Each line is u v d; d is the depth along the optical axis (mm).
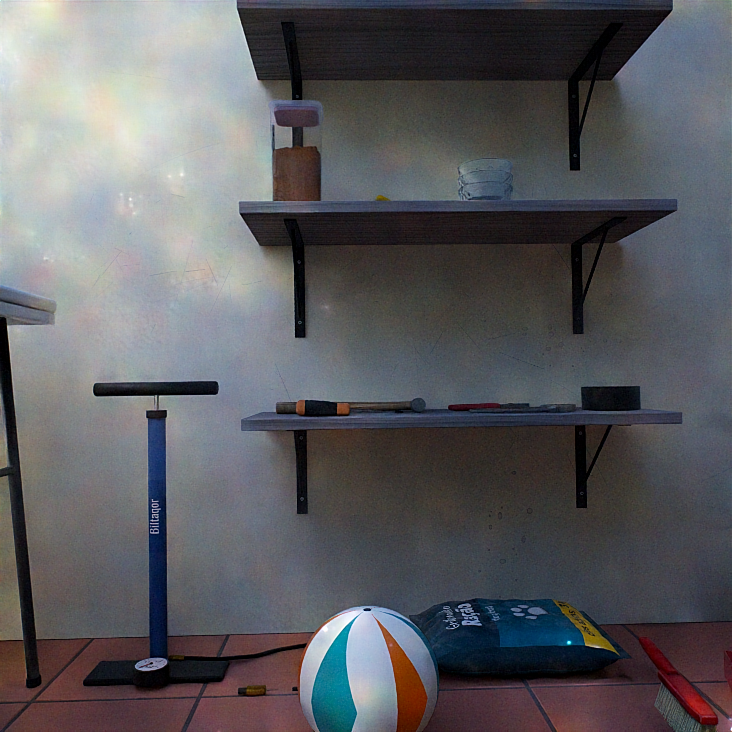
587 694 1200
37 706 1184
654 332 1558
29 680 1255
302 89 1542
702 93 1572
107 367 1515
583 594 1541
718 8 1578
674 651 1383
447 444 1537
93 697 1216
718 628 1506
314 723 939
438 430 1537
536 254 1552
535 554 1539
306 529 1523
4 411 1265
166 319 1521
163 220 1525
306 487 1519
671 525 1551
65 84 1524
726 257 1567
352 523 1527
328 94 1543
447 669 1236
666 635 1469
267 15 1265
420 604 1528
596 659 1242
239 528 1518
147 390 1306
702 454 1556
